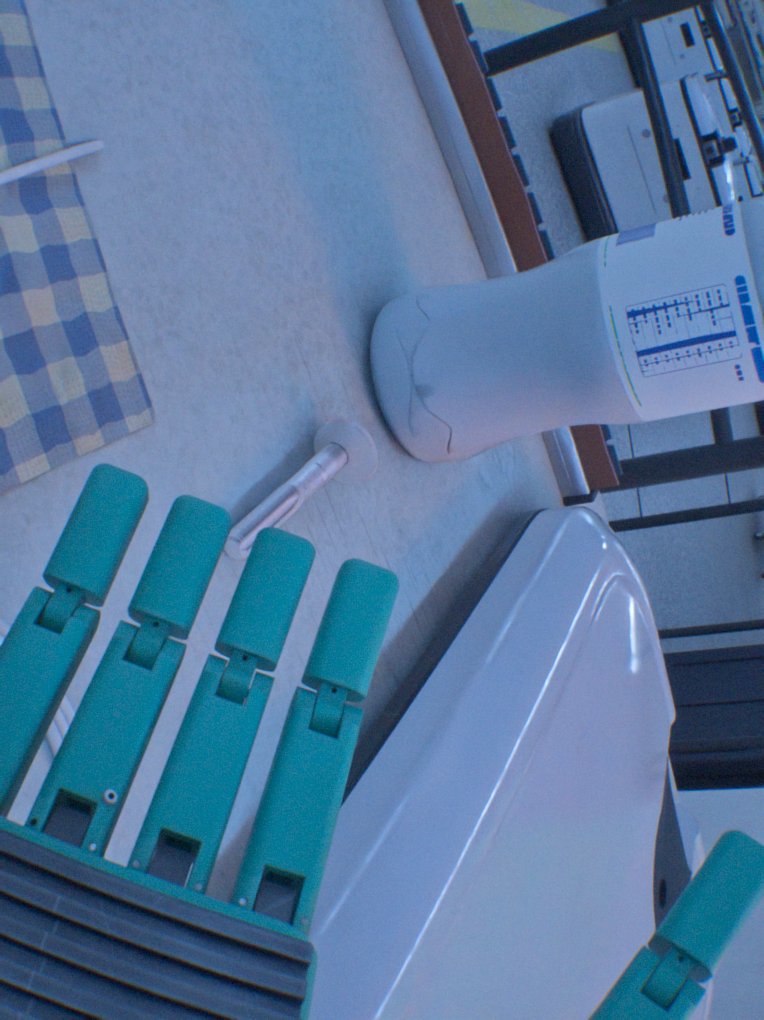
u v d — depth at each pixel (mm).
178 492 312
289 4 425
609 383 379
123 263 302
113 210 300
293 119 413
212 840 147
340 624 181
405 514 453
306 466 366
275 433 367
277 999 117
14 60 261
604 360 373
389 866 306
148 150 319
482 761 364
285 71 413
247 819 317
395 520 444
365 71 490
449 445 438
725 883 149
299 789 159
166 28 335
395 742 369
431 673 417
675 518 1905
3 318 252
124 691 161
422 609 454
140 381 302
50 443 263
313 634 370
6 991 101
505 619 443
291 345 386
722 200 2822
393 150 506
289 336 386
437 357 414
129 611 176
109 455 286
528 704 404
